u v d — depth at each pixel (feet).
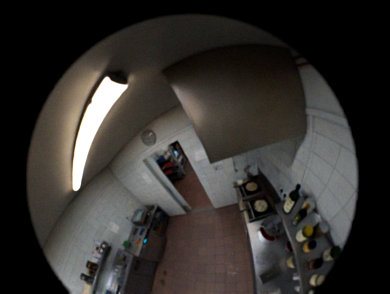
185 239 7.009
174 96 2.272
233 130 1.361
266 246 2.254
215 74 0.808
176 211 9.161
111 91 0.496
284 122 1.022
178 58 0.612
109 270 3.056
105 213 5.055
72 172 1.301
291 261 1.098
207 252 5.426
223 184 6.332
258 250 2.321
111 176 6.462
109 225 4.991
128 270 3.361
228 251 4.856
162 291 3.610
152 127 4.293
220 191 6.787
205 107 1.184
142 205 8.945
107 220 5.002
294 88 0.506
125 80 0.548
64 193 1.393
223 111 1.188
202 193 10.555
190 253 5.832
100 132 1.360
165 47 0.335
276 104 0.875
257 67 0.550
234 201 7.411
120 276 2.956
